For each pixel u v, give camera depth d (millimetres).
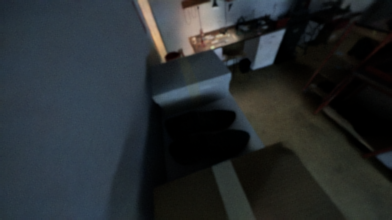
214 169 229
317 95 2304
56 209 112
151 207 260
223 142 330
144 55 591
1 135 94
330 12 2589
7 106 102
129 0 636
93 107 190
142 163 278
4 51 110
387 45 1632
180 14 2194
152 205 266
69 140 141
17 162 98
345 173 1536
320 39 3331
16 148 100
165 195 216
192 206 200
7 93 104
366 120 1654
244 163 228
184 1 2062
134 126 294
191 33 2480
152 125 411
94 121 184
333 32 3078
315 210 176
